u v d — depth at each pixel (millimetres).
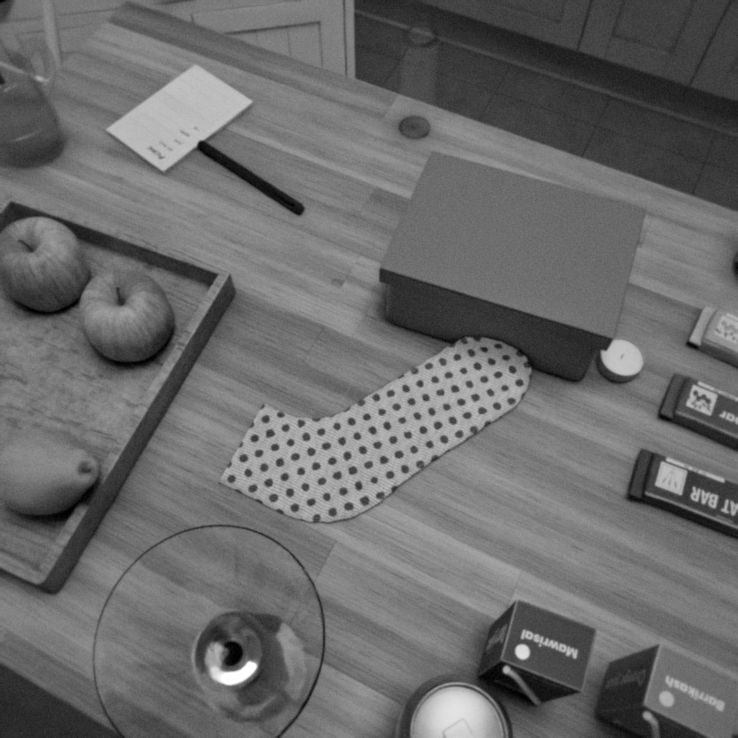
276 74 817
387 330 663
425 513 585
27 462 527
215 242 710
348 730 513
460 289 577
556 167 752
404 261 590
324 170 752
